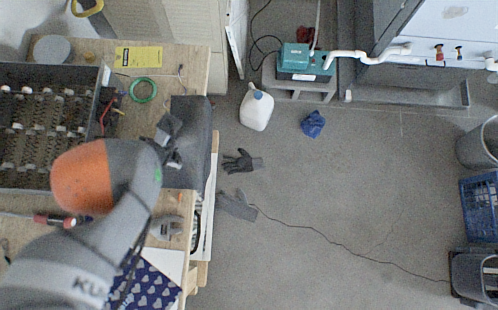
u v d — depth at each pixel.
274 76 1.702
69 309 0.404
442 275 1.667
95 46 0.975
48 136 0.857
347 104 1.882
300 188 1.757
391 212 1.739
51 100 0.900
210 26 1.246
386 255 1.684
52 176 0.512
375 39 1.623
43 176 0.877
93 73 0.857
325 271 1.658
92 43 0.977
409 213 1.740
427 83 1.810
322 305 1.618
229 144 1.805
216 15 1.188
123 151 0.540
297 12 2.022
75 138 0.905
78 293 0.419
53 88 0.939
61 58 0.925
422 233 1.716
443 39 1.382
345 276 1.654
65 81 0.916
